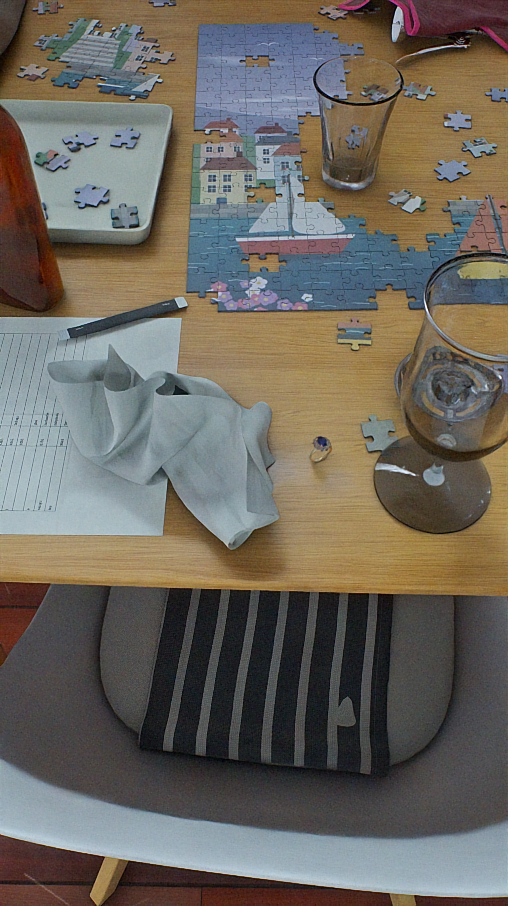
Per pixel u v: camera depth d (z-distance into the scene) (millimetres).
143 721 746
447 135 829
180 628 802
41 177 788
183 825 533
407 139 825
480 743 738
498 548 551
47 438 607
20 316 682
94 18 973
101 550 552
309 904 1080
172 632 800
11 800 467
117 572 542
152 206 732
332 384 636
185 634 799
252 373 644
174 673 776
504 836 545
